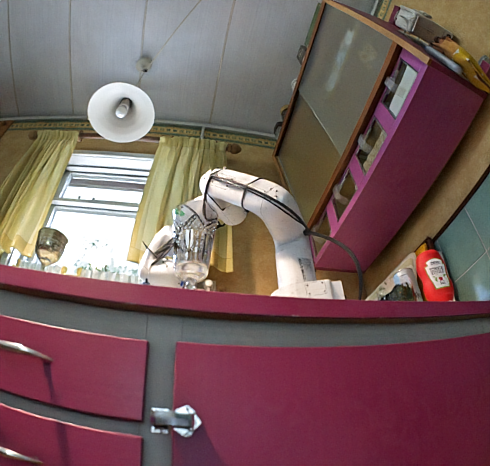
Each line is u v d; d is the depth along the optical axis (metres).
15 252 1.035
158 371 0.370
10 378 0.296
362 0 1.091
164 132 1.616
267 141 1.731
